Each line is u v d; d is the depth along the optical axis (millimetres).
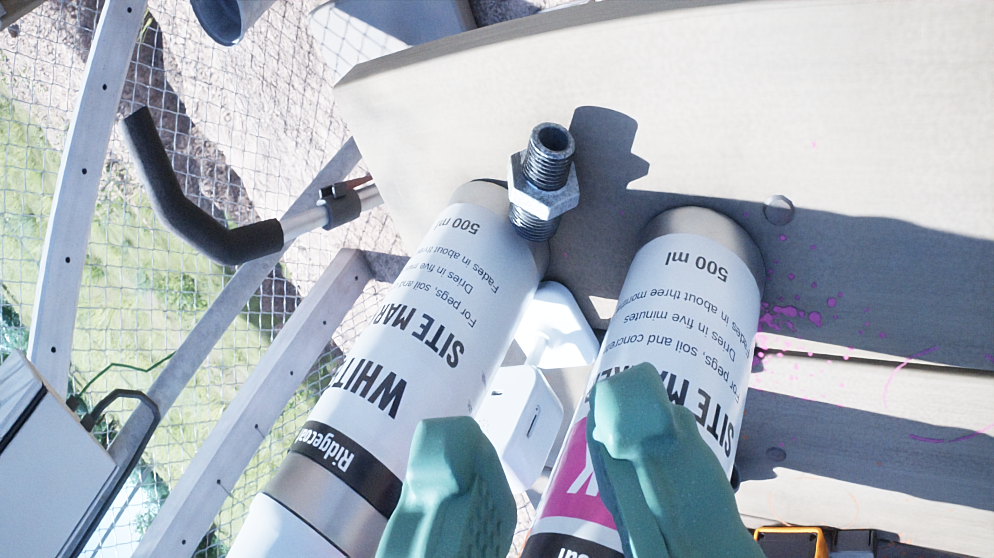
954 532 261
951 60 138
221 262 478
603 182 251
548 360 347
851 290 213
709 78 194
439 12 1101
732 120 199
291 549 181
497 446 266
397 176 323
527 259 275
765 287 238
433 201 321
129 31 1204
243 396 1642
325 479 197
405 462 210
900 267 192
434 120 280
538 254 285
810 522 329
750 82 185
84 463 614
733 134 202
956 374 205
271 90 1635
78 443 607
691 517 88
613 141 234
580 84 225
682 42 190
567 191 239
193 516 1430
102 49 1149
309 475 198
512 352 379
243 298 946
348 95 299
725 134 204
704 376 182
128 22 1198
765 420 292
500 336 258
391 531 109
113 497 726
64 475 589
